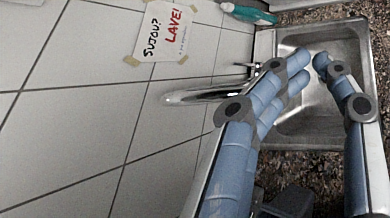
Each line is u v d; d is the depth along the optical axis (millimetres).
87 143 309
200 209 59
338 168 503
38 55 280
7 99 251
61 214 276
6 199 241
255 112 96
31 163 260
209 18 556
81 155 301
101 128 325
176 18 466
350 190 77
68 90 299
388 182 81
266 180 540
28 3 274
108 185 323
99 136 322
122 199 335
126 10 381
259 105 99
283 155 551
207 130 499
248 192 83
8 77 254
